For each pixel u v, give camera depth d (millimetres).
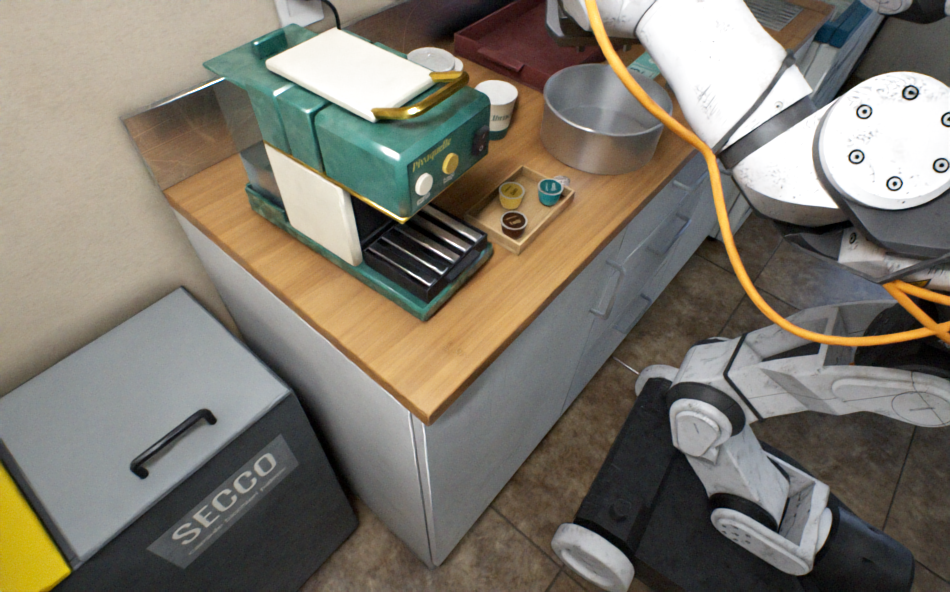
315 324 663
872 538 1072
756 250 2081
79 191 712
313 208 637
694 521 1257
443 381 613
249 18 767
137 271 842
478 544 1359
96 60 648
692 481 1318
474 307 682
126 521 655
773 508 1113
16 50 585
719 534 1242
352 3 889
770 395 883
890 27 2594
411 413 633
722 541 1232
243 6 751
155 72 707
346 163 528
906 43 2590
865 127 300
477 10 1121
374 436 826
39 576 612
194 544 805
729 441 1053
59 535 654
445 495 900
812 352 860
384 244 688
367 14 918
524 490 1451
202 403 756
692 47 347
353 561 1320
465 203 805
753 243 2105
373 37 944
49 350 798
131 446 712
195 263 921
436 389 606
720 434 953
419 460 734
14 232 678
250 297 822
